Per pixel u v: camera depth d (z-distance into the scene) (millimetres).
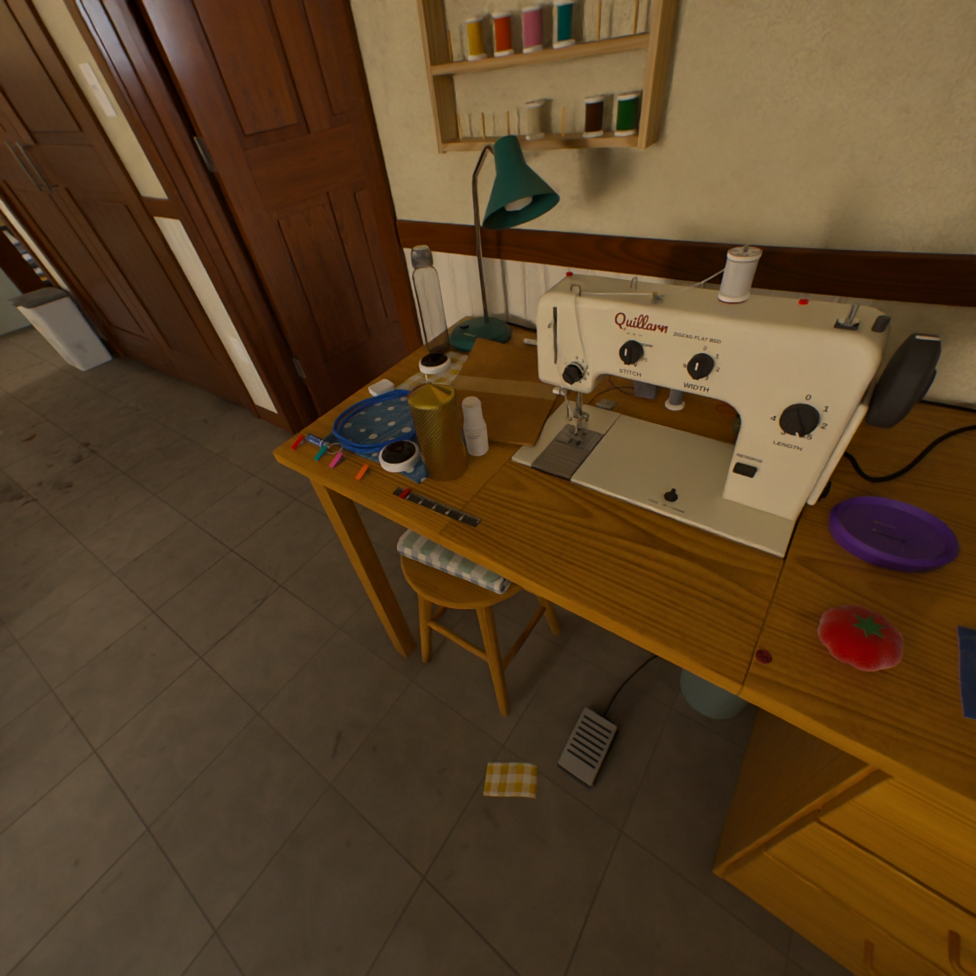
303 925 958
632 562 569
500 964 885
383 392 907
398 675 1309
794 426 488
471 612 1426
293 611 1505
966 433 656
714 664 471
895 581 512
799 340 450
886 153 594
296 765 1172
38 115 1792
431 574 969
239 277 1770
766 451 538
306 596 1542
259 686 1335
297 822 1085
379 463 765
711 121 666
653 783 1055
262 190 1695
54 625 1582
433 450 671
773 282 729
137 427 2448
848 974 835
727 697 1024
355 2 852
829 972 839
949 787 383
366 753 1173
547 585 561
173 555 1749
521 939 904
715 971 851
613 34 672
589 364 605
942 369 690
